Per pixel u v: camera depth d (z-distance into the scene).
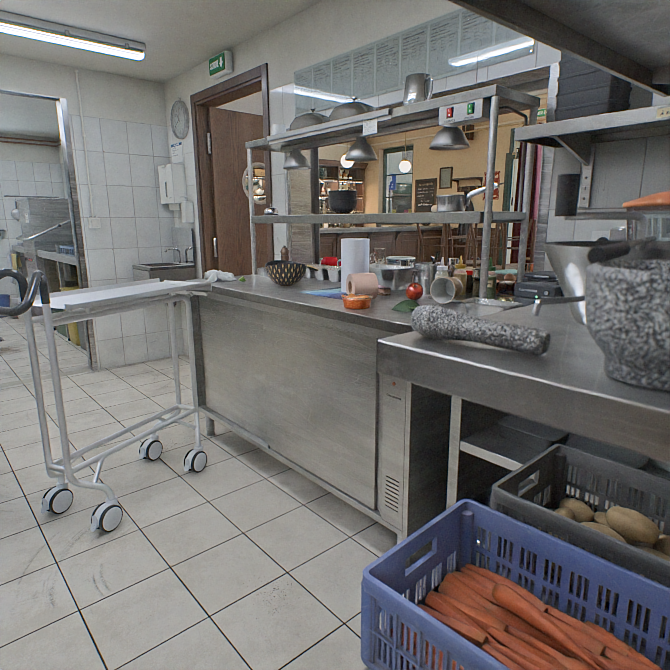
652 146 1.584
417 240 8.525
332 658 1.409
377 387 1.706
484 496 2.222
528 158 1.832
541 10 0.628
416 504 1.687
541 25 0.639
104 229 4.011
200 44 3.231
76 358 4.508
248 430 2.486
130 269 4.195
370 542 1.910
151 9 2.699
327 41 2.611
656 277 0.358
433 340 0.556
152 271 3.899
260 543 1.908
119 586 1.692
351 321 1.716
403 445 1.628
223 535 1.959
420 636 0.682
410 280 2.270
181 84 3.897
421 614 0.673
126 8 2.686
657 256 0.518
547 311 0.726
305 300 1.982
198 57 3.486
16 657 1.423
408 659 0.706
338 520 2.051
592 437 0.395
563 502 1.132
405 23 2.224
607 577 0.773
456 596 0.848
